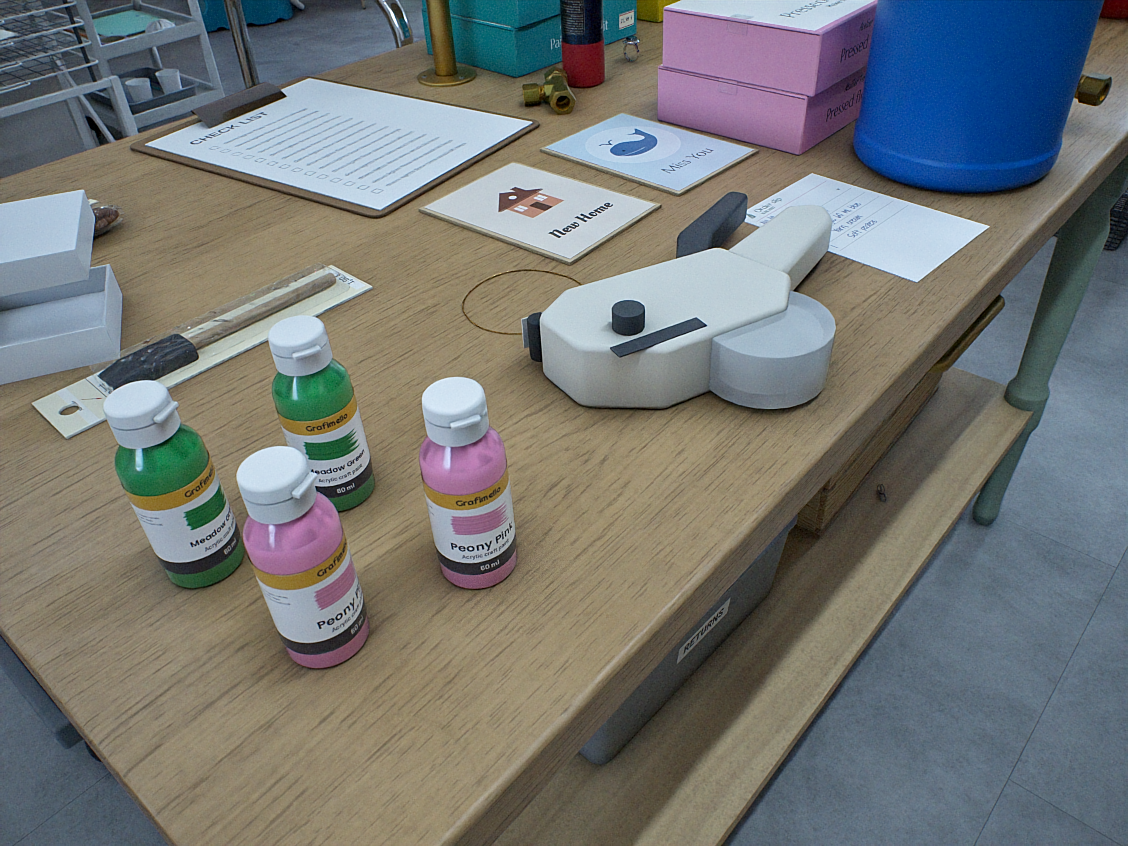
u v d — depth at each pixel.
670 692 0.952
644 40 1.028
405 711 0.344
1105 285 2.071
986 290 0.584
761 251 0.548
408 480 0.449
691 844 0.842
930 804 1.122
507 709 0.343
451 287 0.600
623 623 0.373
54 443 0.485
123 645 0.375
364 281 0.611
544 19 0.935
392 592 0.391
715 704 0.959
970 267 0.590
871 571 1.095
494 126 0.820
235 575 0.403
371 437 0.477
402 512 0.431
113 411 0.344
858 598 1.063
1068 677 1.257
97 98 3.035
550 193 0.703
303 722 0.342
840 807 1.124
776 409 0.481
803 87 0.714
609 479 0.443
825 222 0.576
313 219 0.692
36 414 0.507
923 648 1.306
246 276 0.624
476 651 0.365
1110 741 1.178
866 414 0.484
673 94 0.799
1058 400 1.745
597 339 0.466
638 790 0.886
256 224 0.690
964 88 0.626
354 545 0.415
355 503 0.433
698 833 0.850
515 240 0.643
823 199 0.679
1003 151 0.648
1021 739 1.186
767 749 0.915
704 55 0.758
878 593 1.067
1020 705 1.225
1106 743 1.176
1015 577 1.402
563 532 0.415
